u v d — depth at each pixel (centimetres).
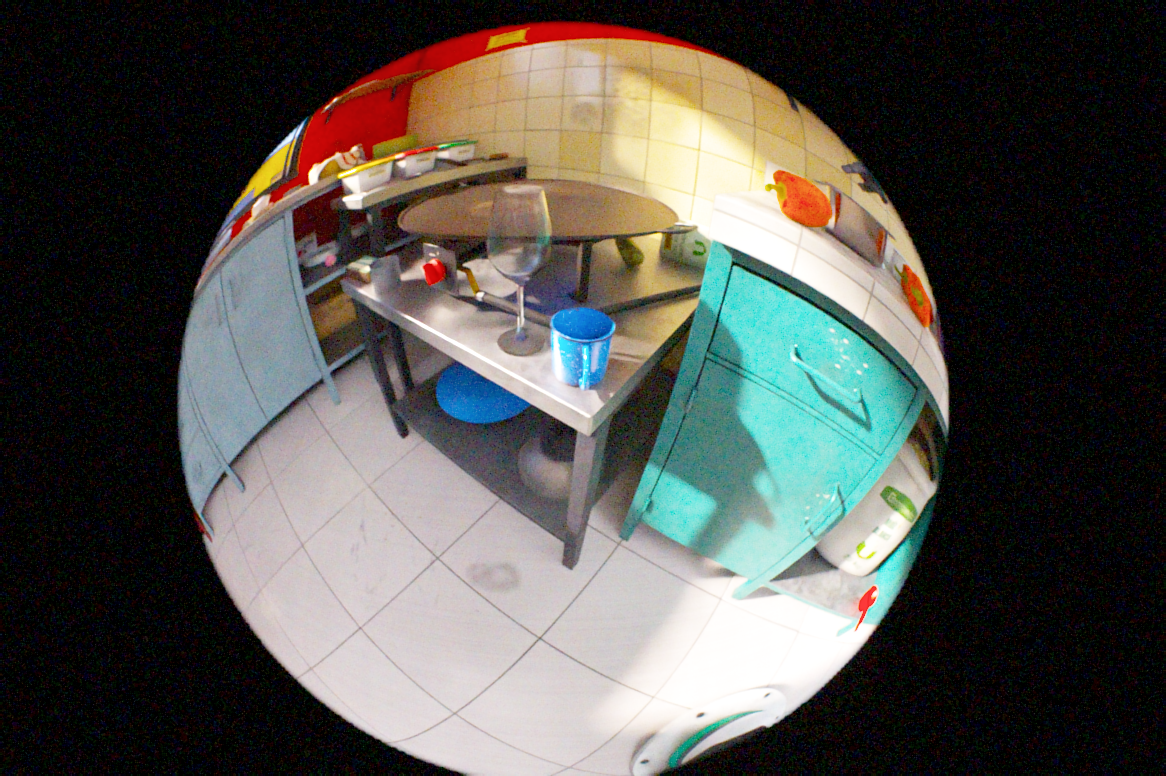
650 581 84.5
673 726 47.0
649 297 61.5
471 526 94.5
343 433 113.8
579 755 43.6
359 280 69.7
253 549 70.6
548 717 54.9
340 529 87.2
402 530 90.8
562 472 83.6
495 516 97.1
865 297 25.8
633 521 85.1
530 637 72.6
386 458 108.1
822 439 42.1
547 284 66.7
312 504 91.2
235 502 80.9
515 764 38.6
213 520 67.3
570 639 72.6
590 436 49.5
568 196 69.4
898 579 35.3
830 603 57.0
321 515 89.1
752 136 55.9
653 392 112.2
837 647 52.0
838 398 37.3
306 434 111.4
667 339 56.1
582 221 54.0
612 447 96.2
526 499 83.9
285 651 44.4
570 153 92.4
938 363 16.9
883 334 25.9
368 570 79.8
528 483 86.6
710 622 74.2
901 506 41.8
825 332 34.6
